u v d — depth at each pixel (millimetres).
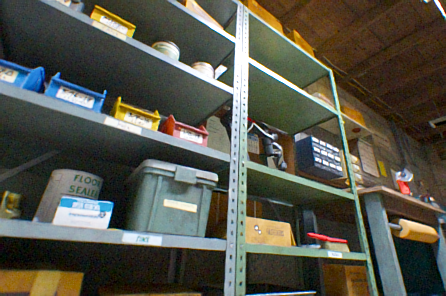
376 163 2896
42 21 820
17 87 607
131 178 928
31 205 894
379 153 3075
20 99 655
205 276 1184
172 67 992
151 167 782
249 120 1425
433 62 2772
